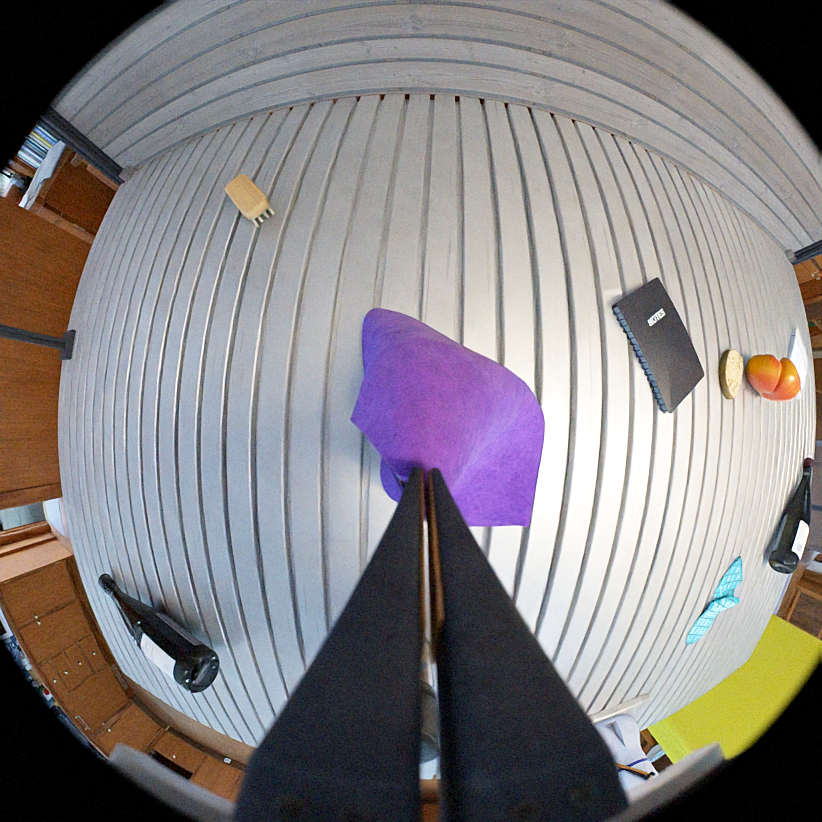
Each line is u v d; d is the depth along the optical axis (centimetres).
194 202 27.9
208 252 27.5
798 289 26.8
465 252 27.1
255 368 27.0
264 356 26.9
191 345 27.0
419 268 28.3
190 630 26.3
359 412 16.1
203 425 26.7
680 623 24.9
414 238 27.2
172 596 25.9
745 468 25.7
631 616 25.3
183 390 26.8
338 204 27.4
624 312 25.5
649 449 26.1
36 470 29.6
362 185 27.5
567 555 25.8
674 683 24.0
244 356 26.9
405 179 27.5
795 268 41.1
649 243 27.1
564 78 20.3
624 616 25.3
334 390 26.7
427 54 20.4
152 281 27.5
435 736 12.3
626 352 26.5
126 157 24.2
